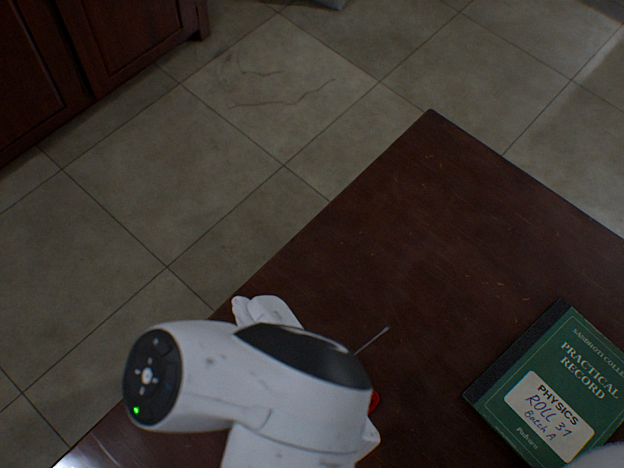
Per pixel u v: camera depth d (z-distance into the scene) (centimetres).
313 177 226.6
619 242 115.9
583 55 263.2
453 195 119.7
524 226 116.9
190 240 211.8
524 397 99.4
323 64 254.7
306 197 222.2
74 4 193.6
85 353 190.9
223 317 105.6
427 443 96.5
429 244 114.1
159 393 40.4
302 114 241.1
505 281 111.0
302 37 261.9
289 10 269.8
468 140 126.6
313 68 253.4
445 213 117.6
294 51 257.7
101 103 240.0
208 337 43.0
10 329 193.8
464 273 111.5
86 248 208.8
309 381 39.7
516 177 122.4
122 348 192.1
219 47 257.2
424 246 113.9
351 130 238.1
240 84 247.6
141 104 240.5
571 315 106.8
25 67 194.3
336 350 42.3
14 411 181.5
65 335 193.5
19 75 194.5
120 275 204.3
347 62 255.8
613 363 102.8
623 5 280.1
